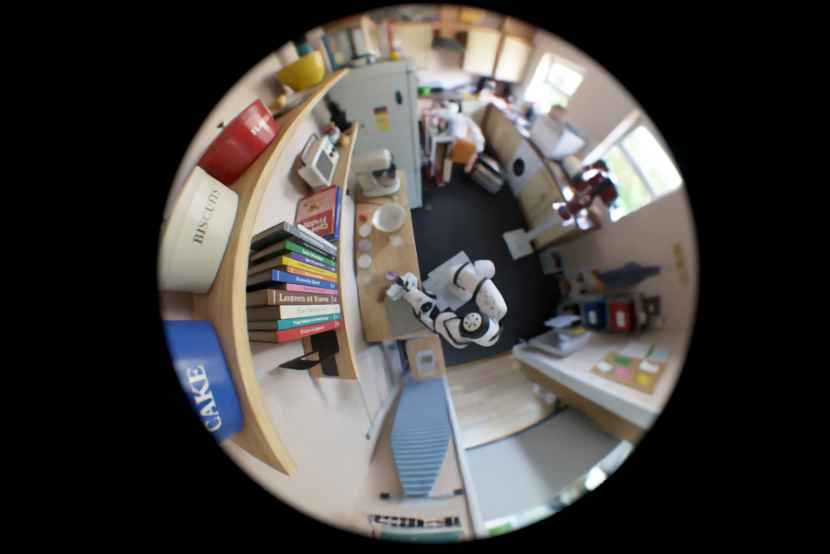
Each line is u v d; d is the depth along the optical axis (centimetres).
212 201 6.7
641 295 65.3
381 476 33.7
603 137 65.8
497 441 82.6
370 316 95.3
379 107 64.8
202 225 5.9
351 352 40.8
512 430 147.2
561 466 32.5
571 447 42.7
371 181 103.4
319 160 41.2
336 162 54.7
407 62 37.0
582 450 34.5
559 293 189.4
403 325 94.4
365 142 91.3
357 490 22.6
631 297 77.9
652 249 54.2
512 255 198.1
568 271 186.3
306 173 40.1
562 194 121.3
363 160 79.3
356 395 62.1
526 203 192.3
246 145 10.1
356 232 106.2
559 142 101.6
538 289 190.3
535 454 53.5
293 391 28.5
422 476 30.3
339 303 43.2
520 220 210.1
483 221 207.6
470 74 132.7
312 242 33.2
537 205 170.6
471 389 164.6
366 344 94.9
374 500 19.6
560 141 99.9
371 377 86.8
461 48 74.1
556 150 114.2
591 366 72.5
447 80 147.4
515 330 179.7
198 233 5.6
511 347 175.4
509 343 176.5
